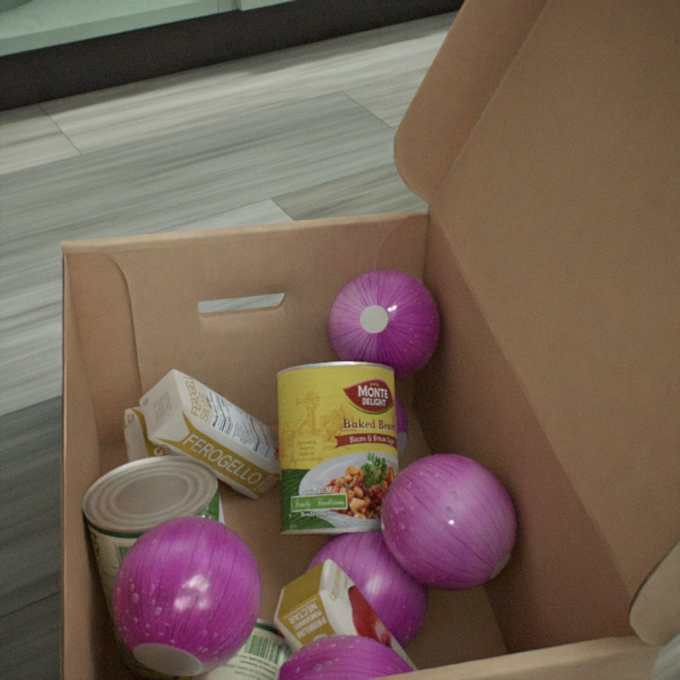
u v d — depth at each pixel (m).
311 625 0.525
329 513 0.606
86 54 1.191
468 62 0.638
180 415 0.643
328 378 0.621
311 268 0.692
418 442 0.764
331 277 0.700
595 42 0.563
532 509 0.556
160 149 1.114
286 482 0.627
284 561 0.673
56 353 0.839
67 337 0.588
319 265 0.692
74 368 0.614
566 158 0.562
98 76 1.214
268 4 1.194
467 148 0.663
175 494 0.574
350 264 0.697
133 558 0.500
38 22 1.105
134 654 0.495
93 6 1.145
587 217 0.534
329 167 1.092
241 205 1.027
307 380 0.625
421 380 0.759
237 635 0.496
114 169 1.077
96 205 1.020
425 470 0.569
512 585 0.604
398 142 0.666
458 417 0.677
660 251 0.478
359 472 0.612
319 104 1.210
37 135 1.132
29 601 0.647
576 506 0.493
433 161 0.674
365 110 1.201
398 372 0.668
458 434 0.681
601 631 0.481
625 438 0.469
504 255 0.594
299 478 0.618
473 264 0.622
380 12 1.384
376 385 0.630
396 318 0.649
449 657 0.619
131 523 0.551
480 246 0.619
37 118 1.164
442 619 0.641
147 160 1.094
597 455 0.483
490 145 0.637
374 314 0.650
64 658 0.414
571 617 0.517
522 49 0.631
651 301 0.476
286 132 1.152
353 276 0.704
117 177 1.064
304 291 0.704
